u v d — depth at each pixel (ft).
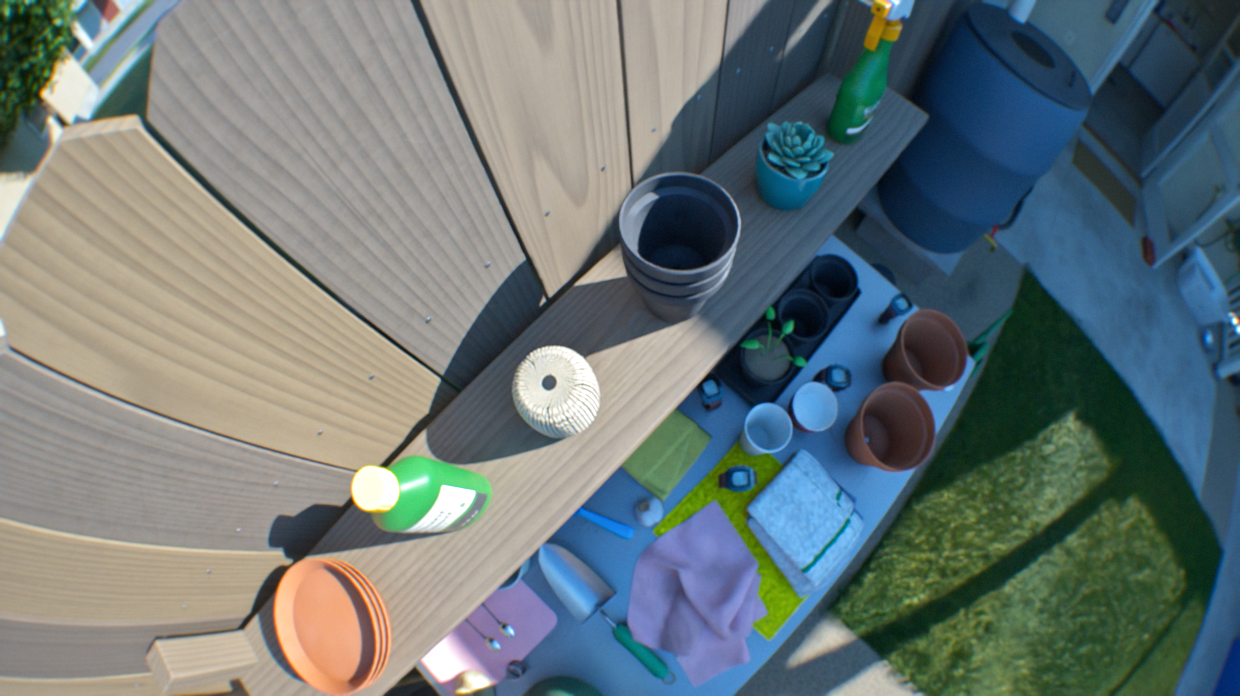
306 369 0.963
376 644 1.092
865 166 1.791
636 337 1.554
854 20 1.678
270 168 0.601
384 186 0.837
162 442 0.665
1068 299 6.049
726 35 1.341
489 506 1.378
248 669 1.118
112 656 0.636
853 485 2.589
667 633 2.310
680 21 1.138
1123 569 4.364
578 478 1.403
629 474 2.675
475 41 0.757
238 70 0.444
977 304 6.070
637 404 1.477
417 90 0.742
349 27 0.547
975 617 4.550
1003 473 5.119
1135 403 5.266
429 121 0.815
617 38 1.028
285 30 0.464
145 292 0.499
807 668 4.561
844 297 2.738
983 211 4.391
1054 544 4.737
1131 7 4.424
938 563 4.867
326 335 0.957
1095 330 5.827
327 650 1.123
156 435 0.642
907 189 5.001
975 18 3.169
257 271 0.700
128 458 0.586
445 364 1.457
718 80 1.536
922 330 2.646
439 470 1.046
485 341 1.563
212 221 0.559
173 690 0.744
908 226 5.361
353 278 0.925
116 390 0.510
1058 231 6.541
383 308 1.066
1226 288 5.478
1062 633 4.200
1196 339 5.601
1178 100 5.715
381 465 1.522
